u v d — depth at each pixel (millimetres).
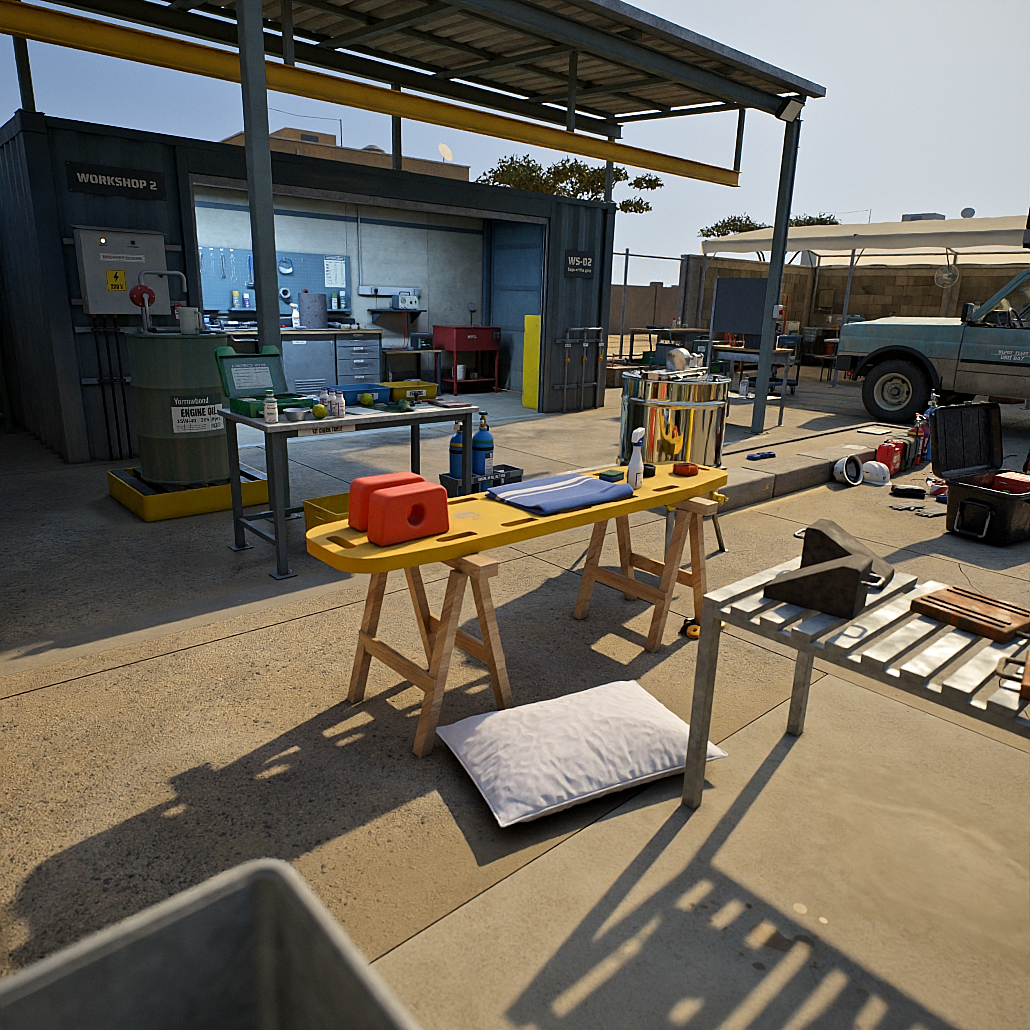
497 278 10688
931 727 2482
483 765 2058
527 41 6221
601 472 2954
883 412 9088
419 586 2594
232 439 3816
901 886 1796
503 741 2106
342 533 2214
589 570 3210
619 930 1645
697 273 14354
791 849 1906
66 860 1795
